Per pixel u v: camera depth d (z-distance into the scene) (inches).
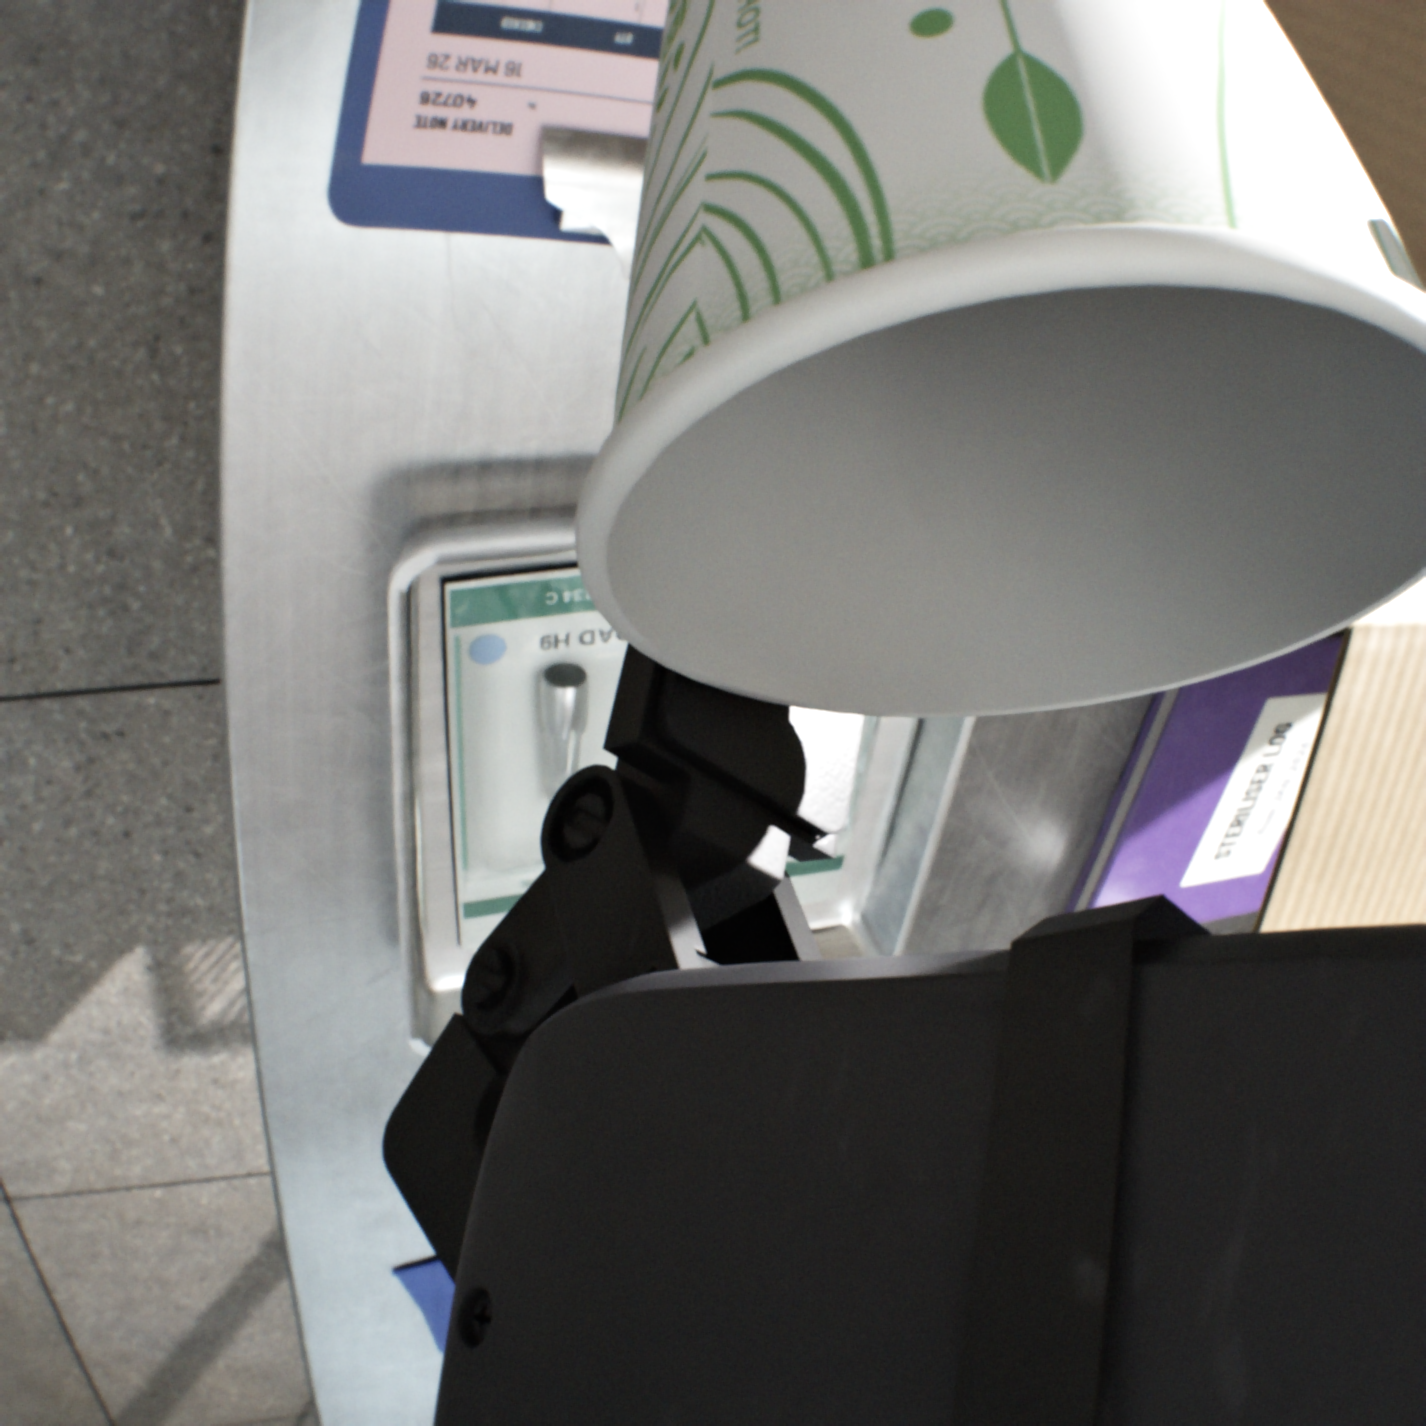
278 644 19.14
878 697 5.81
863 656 5.82
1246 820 30.35
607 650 21.35
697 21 4.30
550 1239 4.18
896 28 3.59
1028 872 29.62
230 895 67.21
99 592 53.41
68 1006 67.63
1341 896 18.30
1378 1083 2.85
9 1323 84.32
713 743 5.46
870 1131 3.60
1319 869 17.77
